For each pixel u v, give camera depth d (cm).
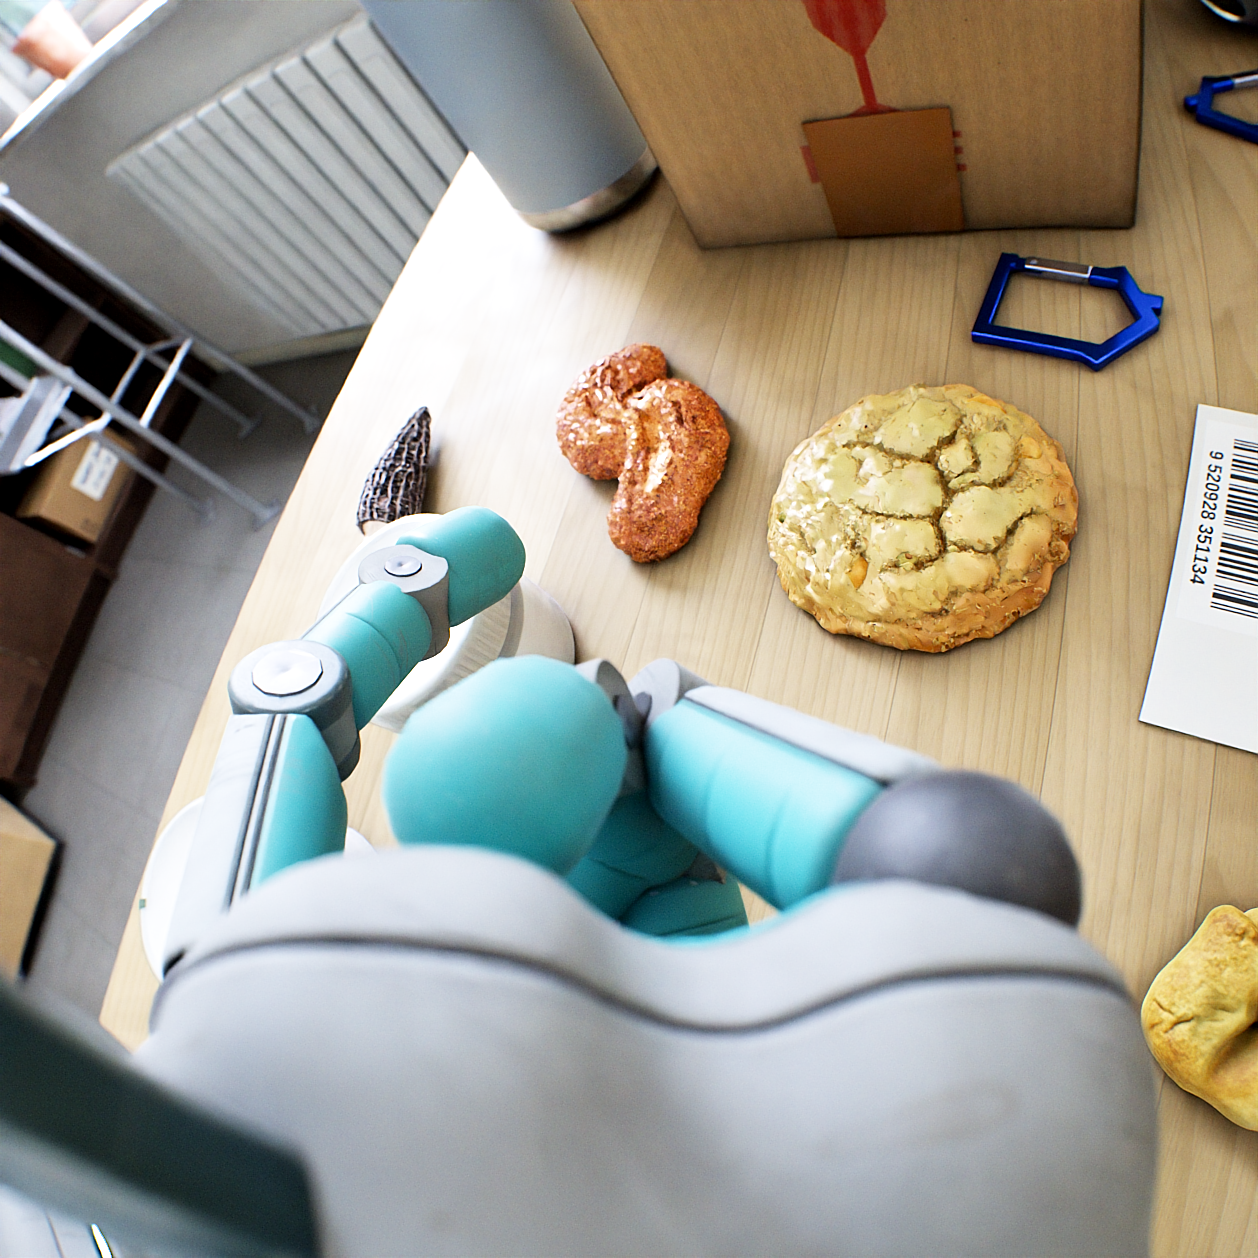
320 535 33.8
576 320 31.9
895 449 21.2
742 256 29.3
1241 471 18.1
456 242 38.8
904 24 18.4
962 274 24.5
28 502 205.9
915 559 20.0
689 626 24.0
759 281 28.3
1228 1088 12.4
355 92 106.5
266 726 12.0
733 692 11.1
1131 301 20.9
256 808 10.6
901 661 20.7
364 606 15.0
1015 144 21.0
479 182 40.6
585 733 8.6
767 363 26.6
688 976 5.8
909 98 20.8
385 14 24.3
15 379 150.5
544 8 24.8
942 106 20.6
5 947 161.1
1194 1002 13.3
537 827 7.7
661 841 11.9
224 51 112.8
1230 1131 13.1
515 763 7.7
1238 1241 11.9
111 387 234.1
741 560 24.1
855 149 23.2
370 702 14.3
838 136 22.9
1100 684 18.2
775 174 25.4
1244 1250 11.8
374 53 98.7
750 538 24.3
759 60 21.1
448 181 124.6
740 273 28.9
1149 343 20.7
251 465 204.6
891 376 24.3
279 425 206.0
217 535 198.9
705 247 30.0
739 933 6.7
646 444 25.8
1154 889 15.9
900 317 25.0
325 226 141.1
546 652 23.5
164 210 145.3
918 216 25.0
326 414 196.9
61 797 190.4
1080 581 19.3
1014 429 20.3
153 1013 8.3
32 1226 24.4
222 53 113.3
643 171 32.1
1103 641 18.5
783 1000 5.3
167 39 111.0
